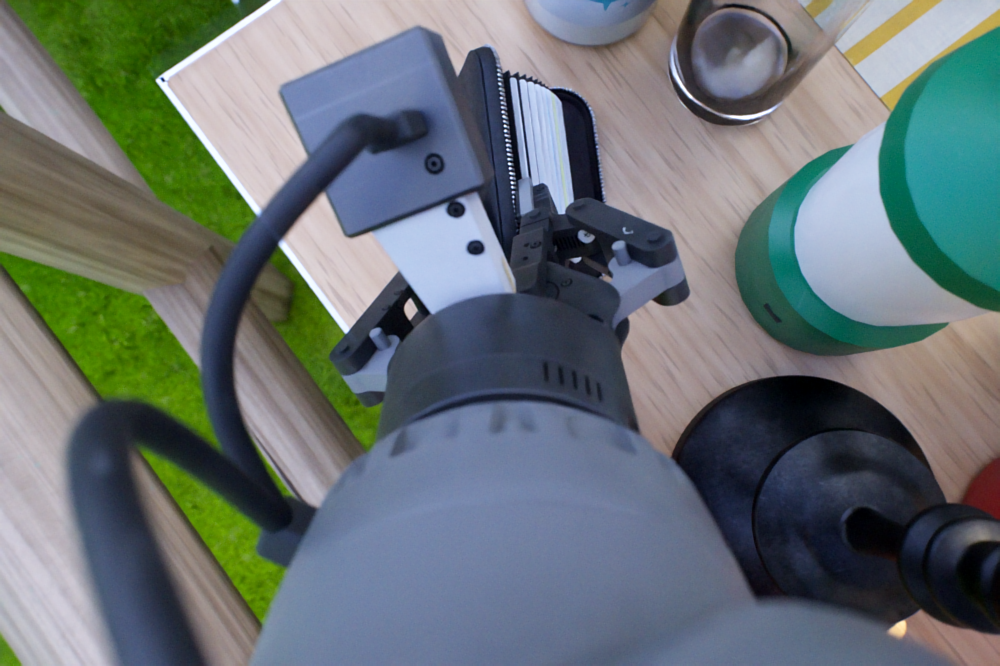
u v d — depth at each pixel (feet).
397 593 0.365
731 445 1.134
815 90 1.287
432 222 0.640
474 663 0.312
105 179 2.117
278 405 2.564
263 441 2.560
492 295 0.663
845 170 0.896
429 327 0.659
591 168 1.262
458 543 0.381
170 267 2.495
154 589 0.209
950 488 1.211
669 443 1.217
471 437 0.459
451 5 1.303
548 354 0.596
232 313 0.477
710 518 0.497
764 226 1.101
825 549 0.965
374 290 1.245
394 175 0.616
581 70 1.290
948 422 1.223
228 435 0.505
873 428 1.141
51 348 1.245
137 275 2.415
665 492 0.456
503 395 0.554
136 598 0.206
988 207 0.692
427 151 0.607
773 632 0.241
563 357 0.600
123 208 2.169
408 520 0.406
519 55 1.293
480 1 1.304
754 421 1.140
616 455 0.462
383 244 0.653
